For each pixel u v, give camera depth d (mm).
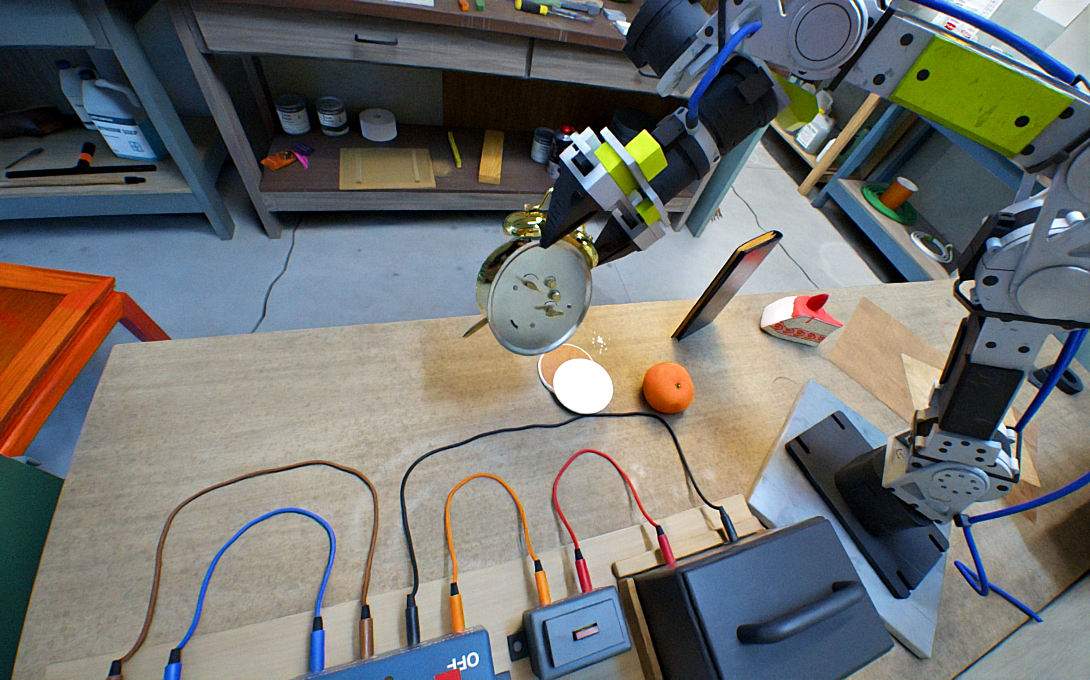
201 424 399
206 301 1366
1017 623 470
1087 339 865
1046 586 510
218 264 1463
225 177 1724
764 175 2920
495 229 1920
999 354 300
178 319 1303
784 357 652
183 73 1451
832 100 2963
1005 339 292
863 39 241
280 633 310
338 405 445
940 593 456
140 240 1440
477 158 1806
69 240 1366
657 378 515
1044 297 255
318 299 1478
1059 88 226
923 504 420
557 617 310
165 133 1169
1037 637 441
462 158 1781
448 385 491
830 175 2795
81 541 318
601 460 480
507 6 1233
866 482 463
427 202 1657
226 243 1525
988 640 450
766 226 2505
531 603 366
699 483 491
